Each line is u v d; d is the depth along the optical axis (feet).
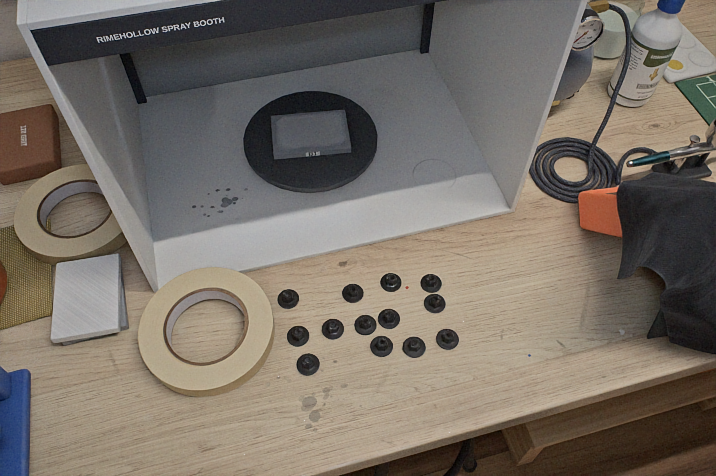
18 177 2.402
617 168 2.443
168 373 1.920
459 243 2.285
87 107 1.666
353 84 2.735
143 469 1.821
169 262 2.203
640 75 2.548
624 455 4.449
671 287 1.682
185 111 2.630
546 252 2.267
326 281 2.188
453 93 2.669
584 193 2.248
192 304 2.111
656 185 1.965
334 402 1.941
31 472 1.812
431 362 2.020
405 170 2.456
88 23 1.306
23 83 2.748
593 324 2.103
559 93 2.503
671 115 2.674
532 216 2.359
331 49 2.736
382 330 2.083
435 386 1.974
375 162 2.478
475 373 2.000
